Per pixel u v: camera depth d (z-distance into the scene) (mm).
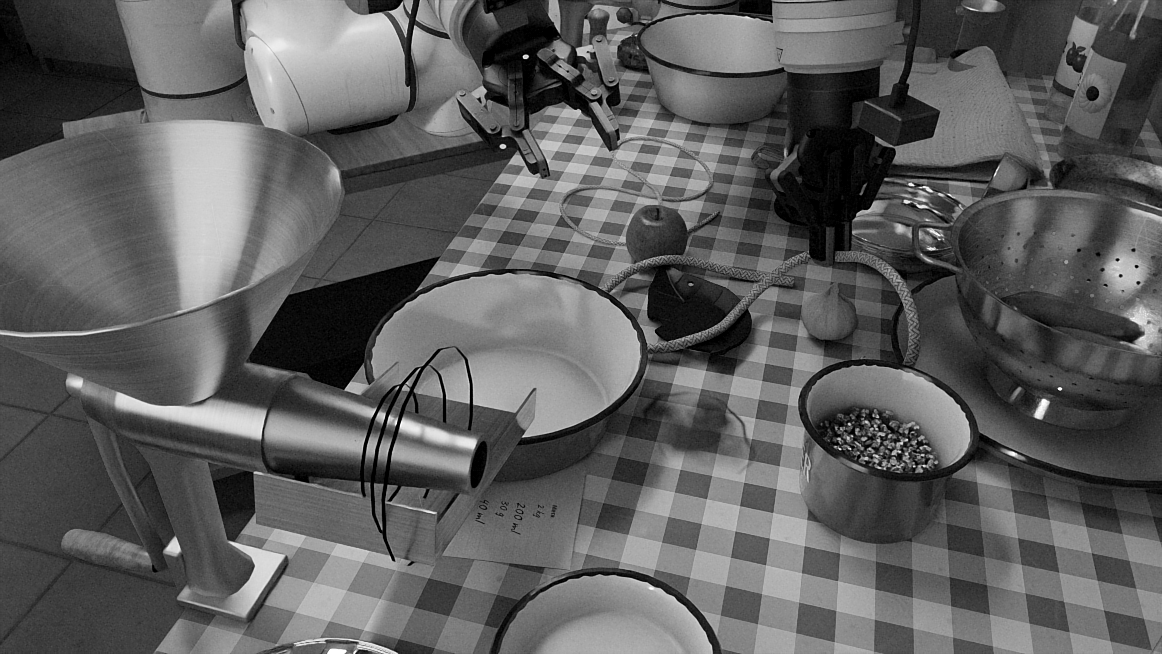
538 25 763
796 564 650
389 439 482
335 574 640
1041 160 1150
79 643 1474
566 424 753
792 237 999
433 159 1457
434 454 479
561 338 821
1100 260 830
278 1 846
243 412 489
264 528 672
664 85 1212
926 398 683
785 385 804
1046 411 760
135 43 1298
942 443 676
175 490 563
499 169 2768
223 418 491
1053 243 838
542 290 815
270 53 837
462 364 815
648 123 1225
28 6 3140
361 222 2516
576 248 978
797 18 720
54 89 3209
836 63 720
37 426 1869
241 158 526
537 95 750
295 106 851
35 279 481
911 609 621
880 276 941
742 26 1317
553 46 772
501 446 567
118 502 1710
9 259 473
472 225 1013
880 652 595
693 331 854
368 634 602
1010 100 1167
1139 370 654
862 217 1026
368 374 698
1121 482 673
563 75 746
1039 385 714
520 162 1133
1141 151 1173
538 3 784
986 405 778
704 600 626
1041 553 660
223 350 444
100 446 568
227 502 1712
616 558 653
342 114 884
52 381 1979
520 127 730
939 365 820
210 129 527
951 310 886
